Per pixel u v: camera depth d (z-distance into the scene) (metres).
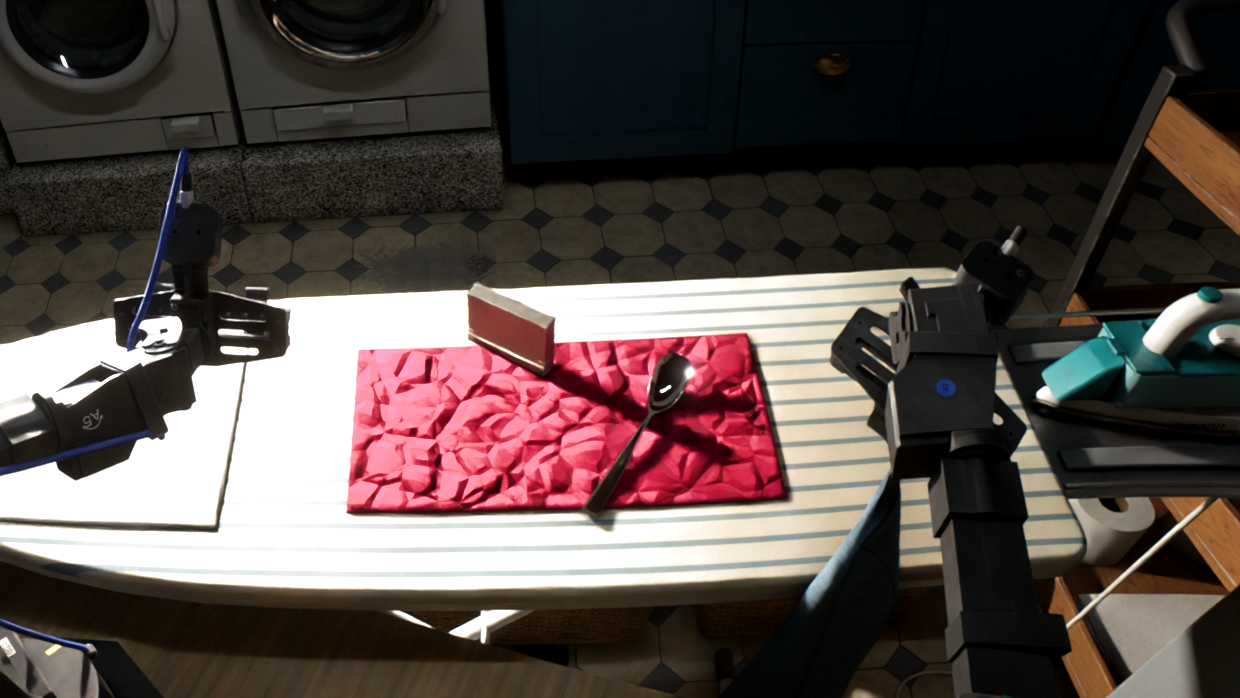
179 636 1.028
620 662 1.591
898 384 0.479
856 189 2.177
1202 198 0.906
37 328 2.646
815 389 0.897
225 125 2.624
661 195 2.372
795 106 2.127
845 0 1.925
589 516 0.889
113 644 1.031
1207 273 1.658
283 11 2.349
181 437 1.100
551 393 1.002
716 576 0.800
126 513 1.045
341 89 2.472
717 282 1.037
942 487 0.434
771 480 0.844
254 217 2.704
